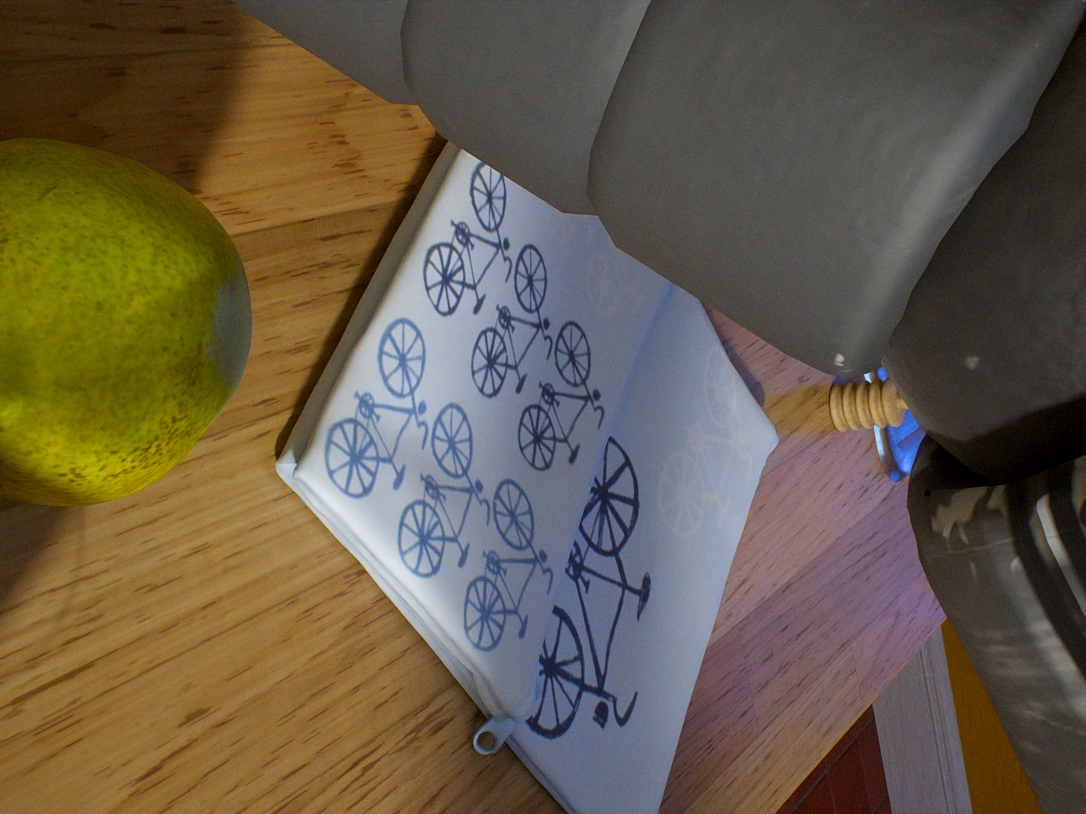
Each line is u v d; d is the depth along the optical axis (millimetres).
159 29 363
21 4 330
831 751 2934
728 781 563
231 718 362
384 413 394
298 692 381
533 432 453
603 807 475
